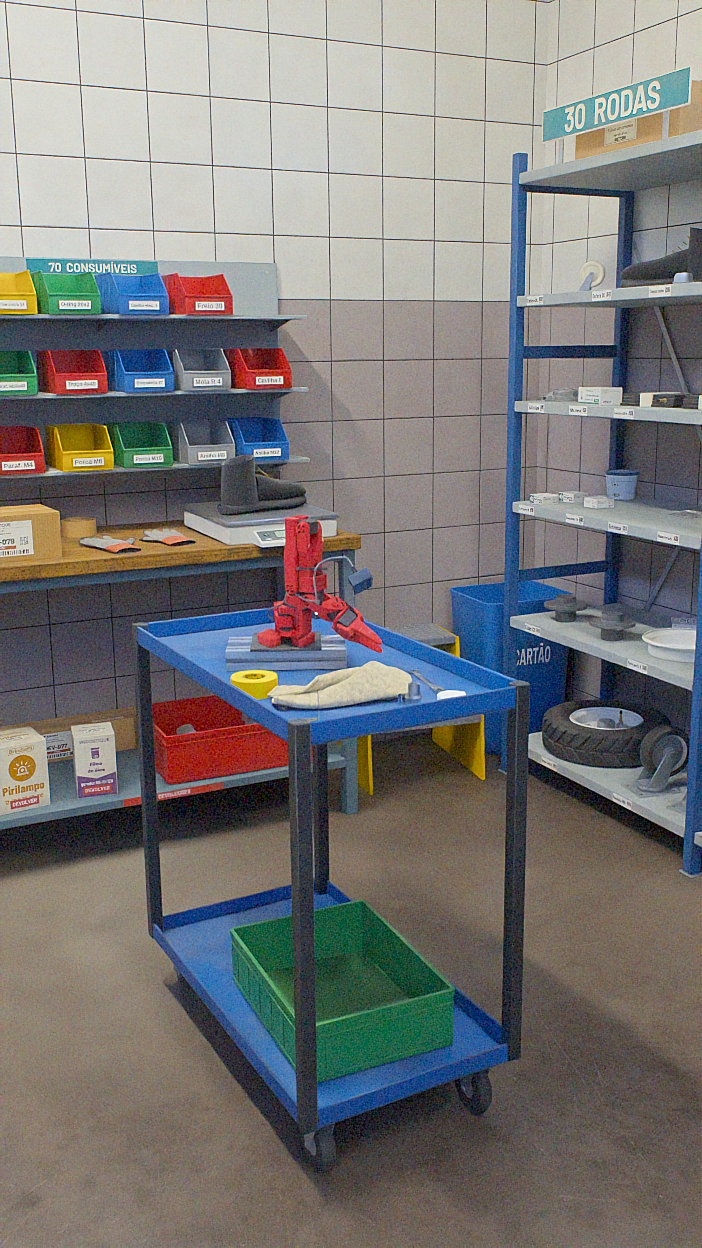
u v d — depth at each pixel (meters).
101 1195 2.013
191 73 3.559
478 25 3.948
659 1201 1.985
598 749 3.633
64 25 3.373
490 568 4.405
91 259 3.518
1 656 3.650
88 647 3.769
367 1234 1.918
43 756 3.227
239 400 3.814
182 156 3.595
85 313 3.310
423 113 3.922
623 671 4.081
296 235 3.808
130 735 3.703
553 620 3.797
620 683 4.104
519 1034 2.157
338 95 3.778
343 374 3.979
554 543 4.362
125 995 2.637
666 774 3.443
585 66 3.912
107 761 3.307
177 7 3.503
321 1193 2.012
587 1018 2.527
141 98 3.508
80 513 3.672
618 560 4.017
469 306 4.145
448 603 4.352
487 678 2.108
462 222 4.067
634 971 2.715
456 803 3.728
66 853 3.388
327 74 3.748
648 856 3.326
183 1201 1.997
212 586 3.918
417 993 2.318
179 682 3.934
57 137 3.424
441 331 4.115
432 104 3.930
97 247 3.536
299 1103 1.964
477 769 3.960
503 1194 2.005
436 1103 2.248
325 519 3.416
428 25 3.869
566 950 2.813
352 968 2.477
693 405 3.114
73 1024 2.526
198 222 3.657
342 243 3.885
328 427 3.993
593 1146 2.123
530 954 2.796
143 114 3.519
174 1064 2.380
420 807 3.699
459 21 3.915
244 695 1.974
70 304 3.283
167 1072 2.354
